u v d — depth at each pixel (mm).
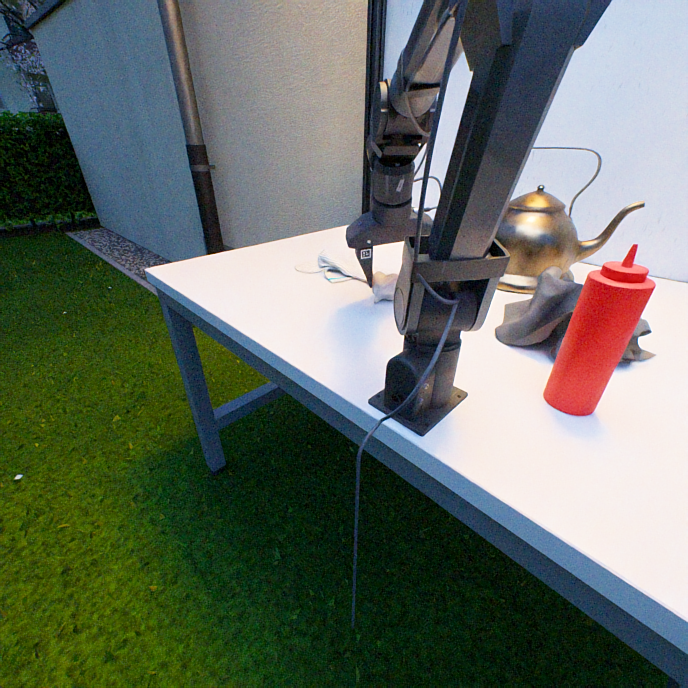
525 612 860
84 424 1405
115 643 808
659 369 493
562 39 197
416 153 479
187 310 767
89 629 830
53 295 2511
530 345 548
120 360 1800
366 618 847
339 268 801
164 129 2360
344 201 1500
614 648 804
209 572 934
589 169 836
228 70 1707
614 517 303
